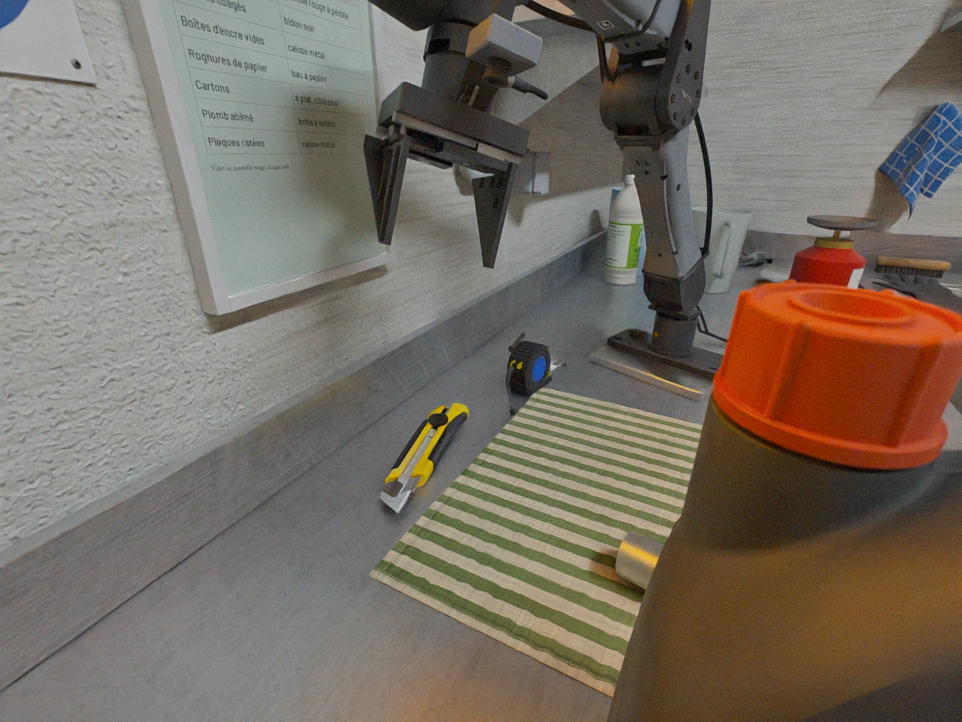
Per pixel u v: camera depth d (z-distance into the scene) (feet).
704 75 4.603
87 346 1.023
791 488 0.344
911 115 4.040
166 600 1.106
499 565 1.201
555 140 3.260
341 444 1.683
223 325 1.298
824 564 0.330
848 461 0.317
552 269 3.407
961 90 3.859
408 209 1.937
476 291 2.631
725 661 0.336
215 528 1.278
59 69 0.893
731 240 4.931
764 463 0.353
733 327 0.389
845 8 3.998
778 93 4.390
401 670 0.958
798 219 4.662
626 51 1.538
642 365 2.235
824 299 0.378
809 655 0.297
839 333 0.300
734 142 4.682
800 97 4.328
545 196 3.295
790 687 0.296
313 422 1.535
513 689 0.926
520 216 2.973
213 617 1.066
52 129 0.908
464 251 2.422
